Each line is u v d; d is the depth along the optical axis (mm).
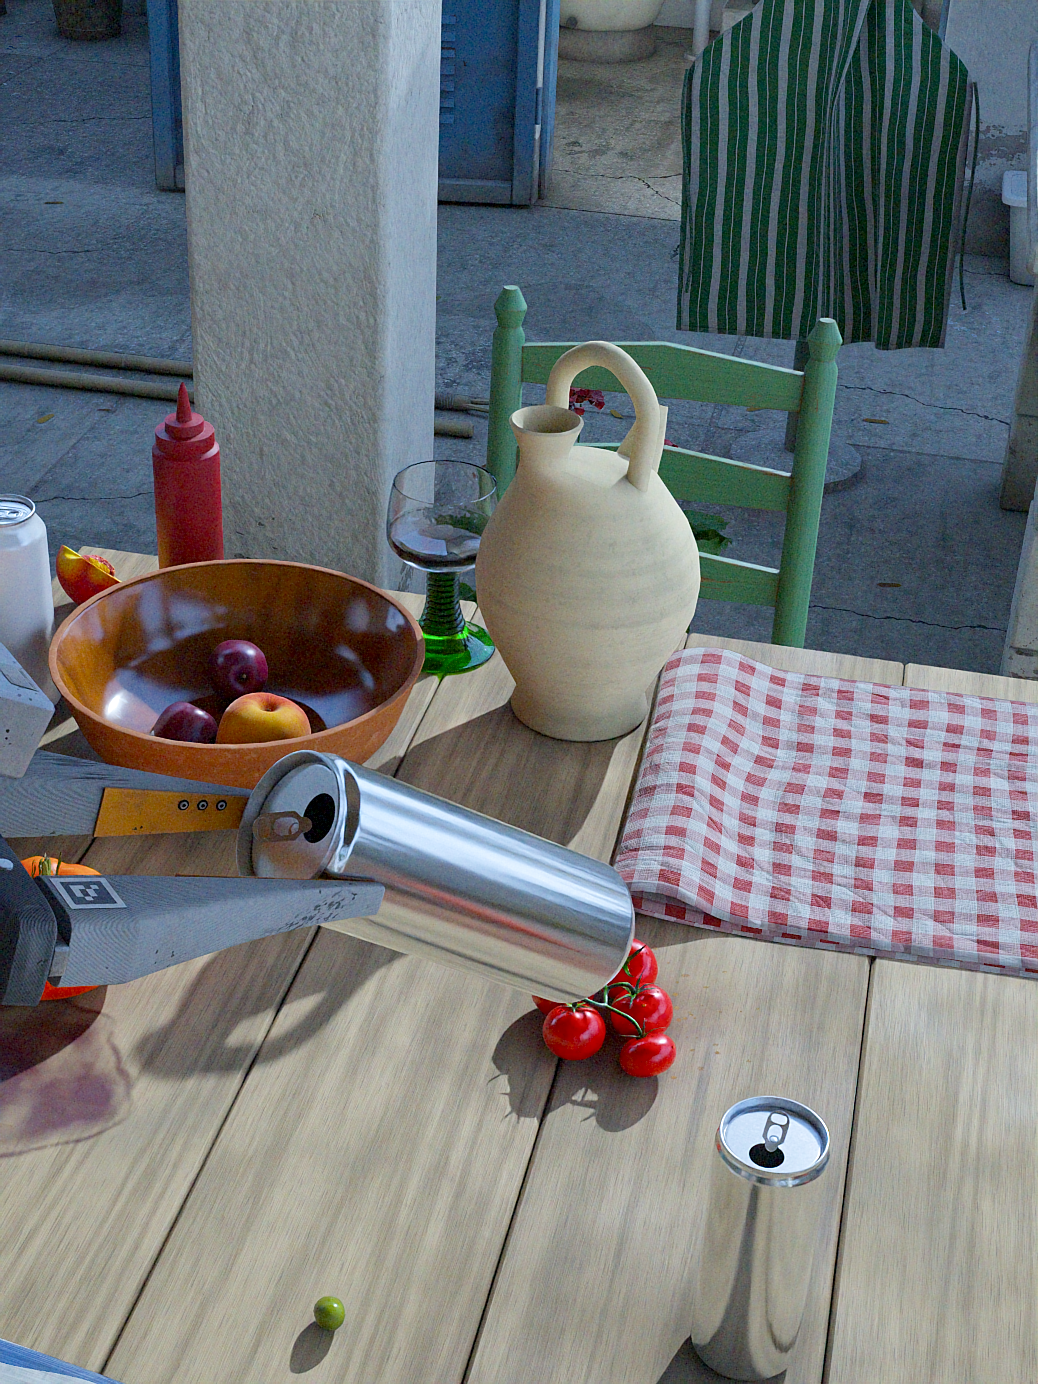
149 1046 1272
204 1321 1088
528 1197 1176
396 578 2589
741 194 3550
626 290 4581
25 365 4079
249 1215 1155
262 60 2221
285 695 1614
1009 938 1395
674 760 1528
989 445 3940
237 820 723
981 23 4627
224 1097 1236
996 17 4613
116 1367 1059
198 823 714
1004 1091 1269
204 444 1645
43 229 4777
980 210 4847
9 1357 1058
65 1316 1086
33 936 579
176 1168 1183
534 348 2099
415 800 712
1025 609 2842
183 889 632
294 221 2310
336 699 1598
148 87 5852
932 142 3432
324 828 709
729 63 3435
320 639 1634
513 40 4852
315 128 2248
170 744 1403
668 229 4956
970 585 3442
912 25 3333
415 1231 1150
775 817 1508
